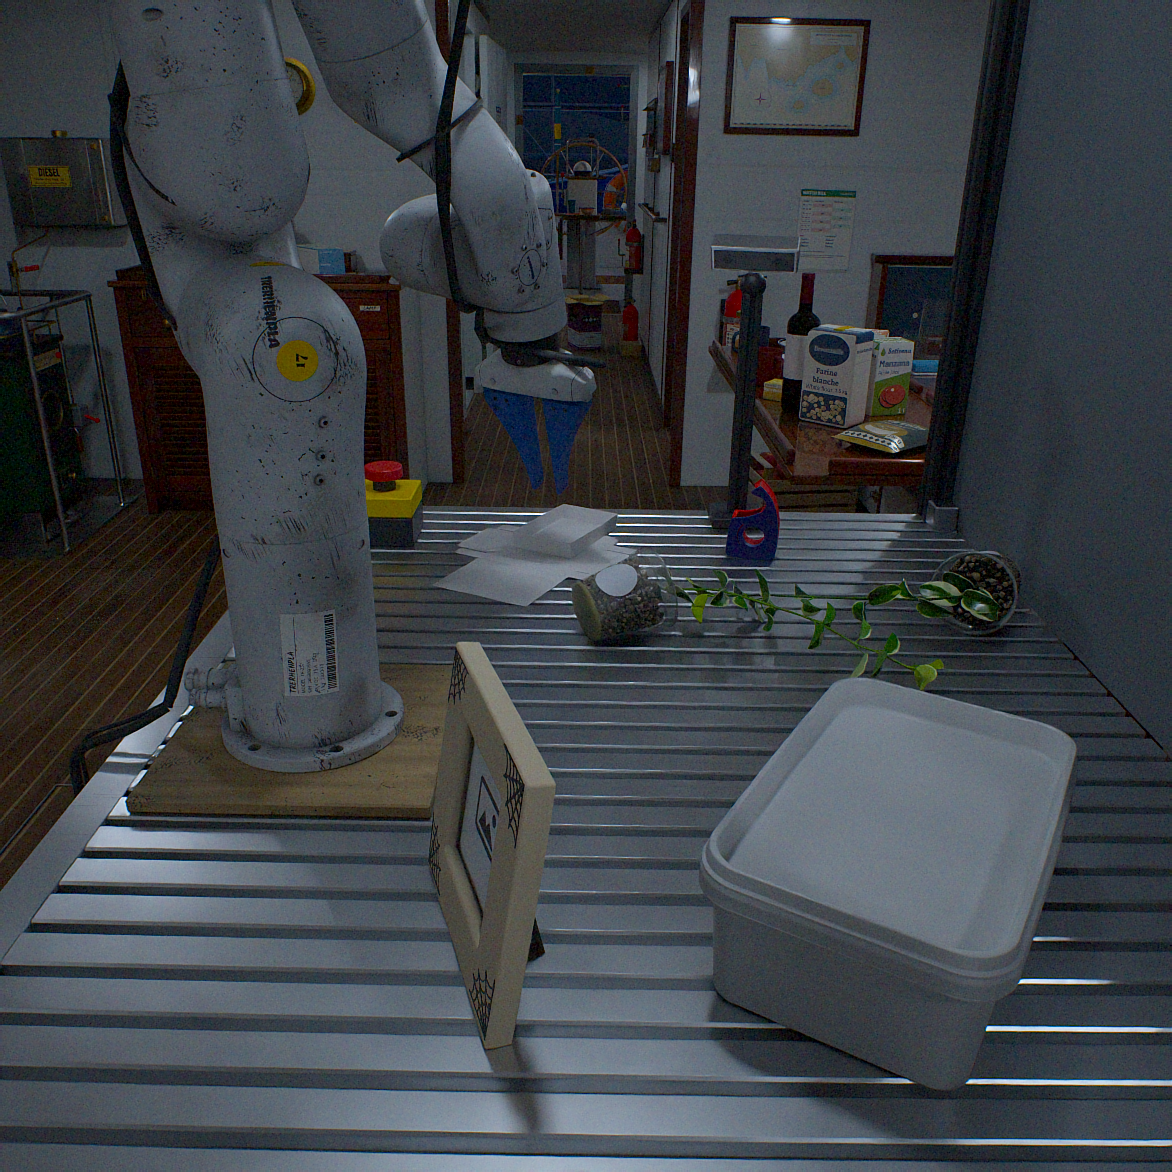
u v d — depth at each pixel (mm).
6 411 3357
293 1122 440
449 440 4235
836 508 3927
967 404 1136
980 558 905
